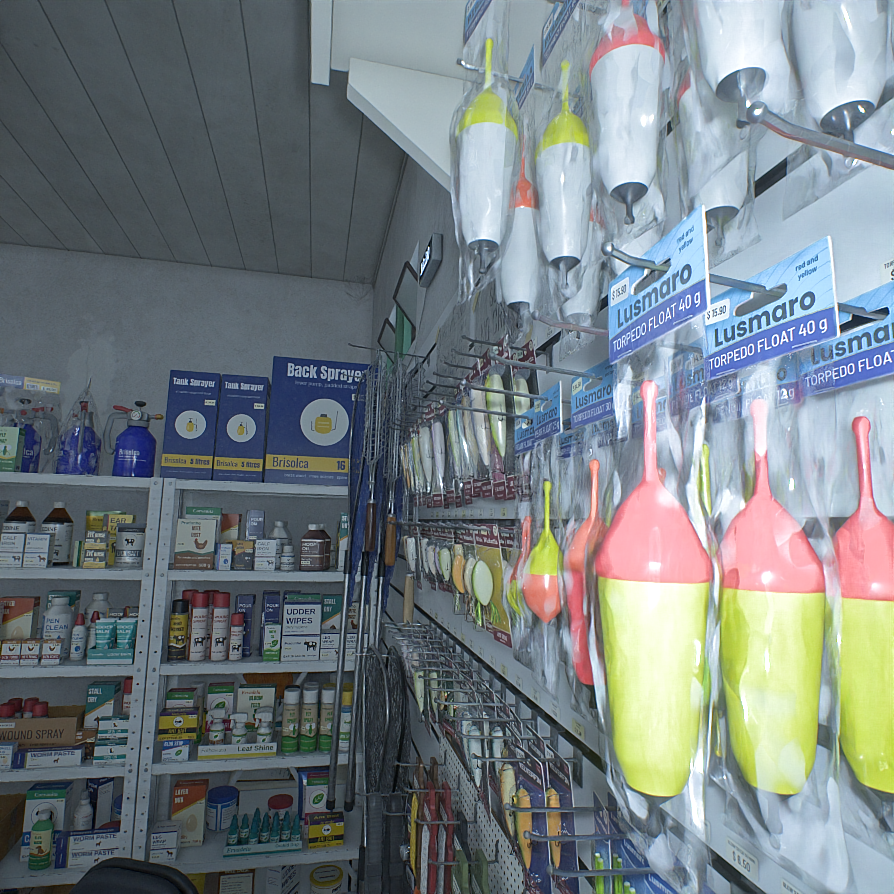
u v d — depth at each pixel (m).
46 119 2.204
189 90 2.041
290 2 1.679
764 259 0.361
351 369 2.147
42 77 1.987
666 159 0.441
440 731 1.068
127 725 1.870
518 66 0.583
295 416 2.078
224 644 1.940
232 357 3.455
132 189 2.679
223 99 2.083
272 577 1.969
